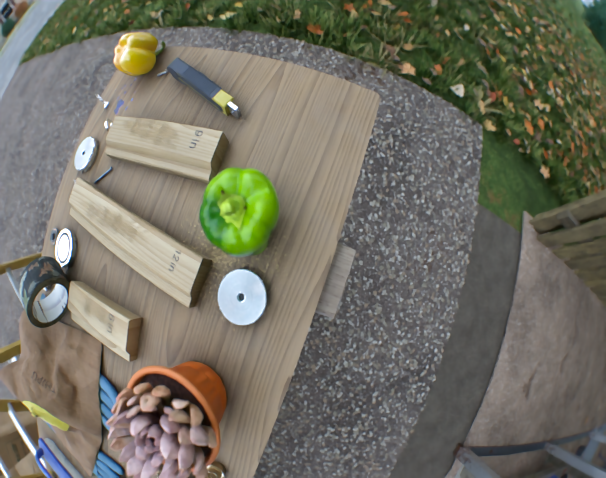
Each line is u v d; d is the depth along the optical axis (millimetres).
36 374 195
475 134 1139
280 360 288
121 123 295
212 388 242
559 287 1025
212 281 299
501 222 1103
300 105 329
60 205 311
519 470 857
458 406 983
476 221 1101
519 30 1393
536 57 1269
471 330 1033
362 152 321
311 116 327
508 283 1062
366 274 1041
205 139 289
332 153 320
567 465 550
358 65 1177
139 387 170
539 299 1018
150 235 274
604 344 947
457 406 984
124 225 274
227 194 224
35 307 228
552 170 1157
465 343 1026
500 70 1219
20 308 974
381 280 1034
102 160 321
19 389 158
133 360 276
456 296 1030
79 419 228
